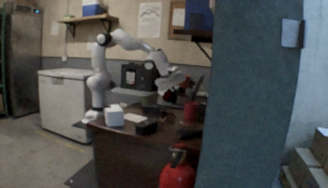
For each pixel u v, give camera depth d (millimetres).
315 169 1248
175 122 1117
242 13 395
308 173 1261
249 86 419
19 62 2729
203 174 496
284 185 1613
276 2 362
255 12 384
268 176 433
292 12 353
